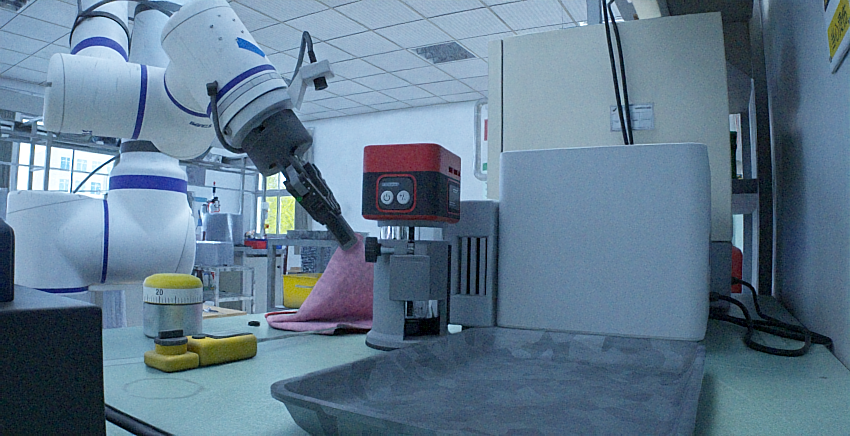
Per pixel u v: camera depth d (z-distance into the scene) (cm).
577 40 87.1
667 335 49.0
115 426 25.9
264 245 551.5
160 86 65.7
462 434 21.5
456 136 773.3
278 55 581.0
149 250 94.7
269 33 514.6
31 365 18.0
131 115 64.2
